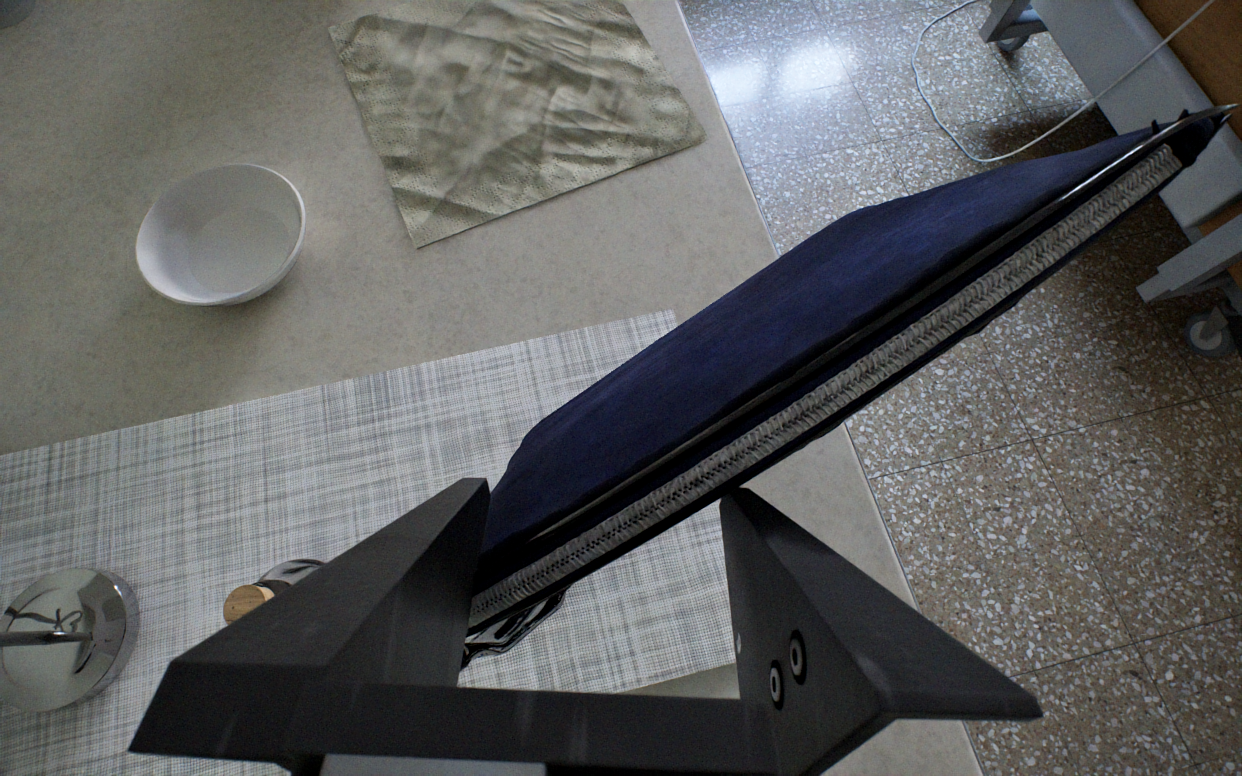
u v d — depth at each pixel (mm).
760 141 1539
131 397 354
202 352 363
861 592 100
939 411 1286
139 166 412
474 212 394
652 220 392
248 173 383
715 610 308
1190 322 1309
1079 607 1149
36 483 335
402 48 445
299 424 345
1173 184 1114
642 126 417
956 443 1262
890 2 1701
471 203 397
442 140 415
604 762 63
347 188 403
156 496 332
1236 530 1194
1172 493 1221
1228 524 1198
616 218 392
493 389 351
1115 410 1282
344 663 78
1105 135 1532
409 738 64
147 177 409
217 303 347
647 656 301
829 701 86
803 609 98
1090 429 1268
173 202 377
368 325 368
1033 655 1121
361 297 375
